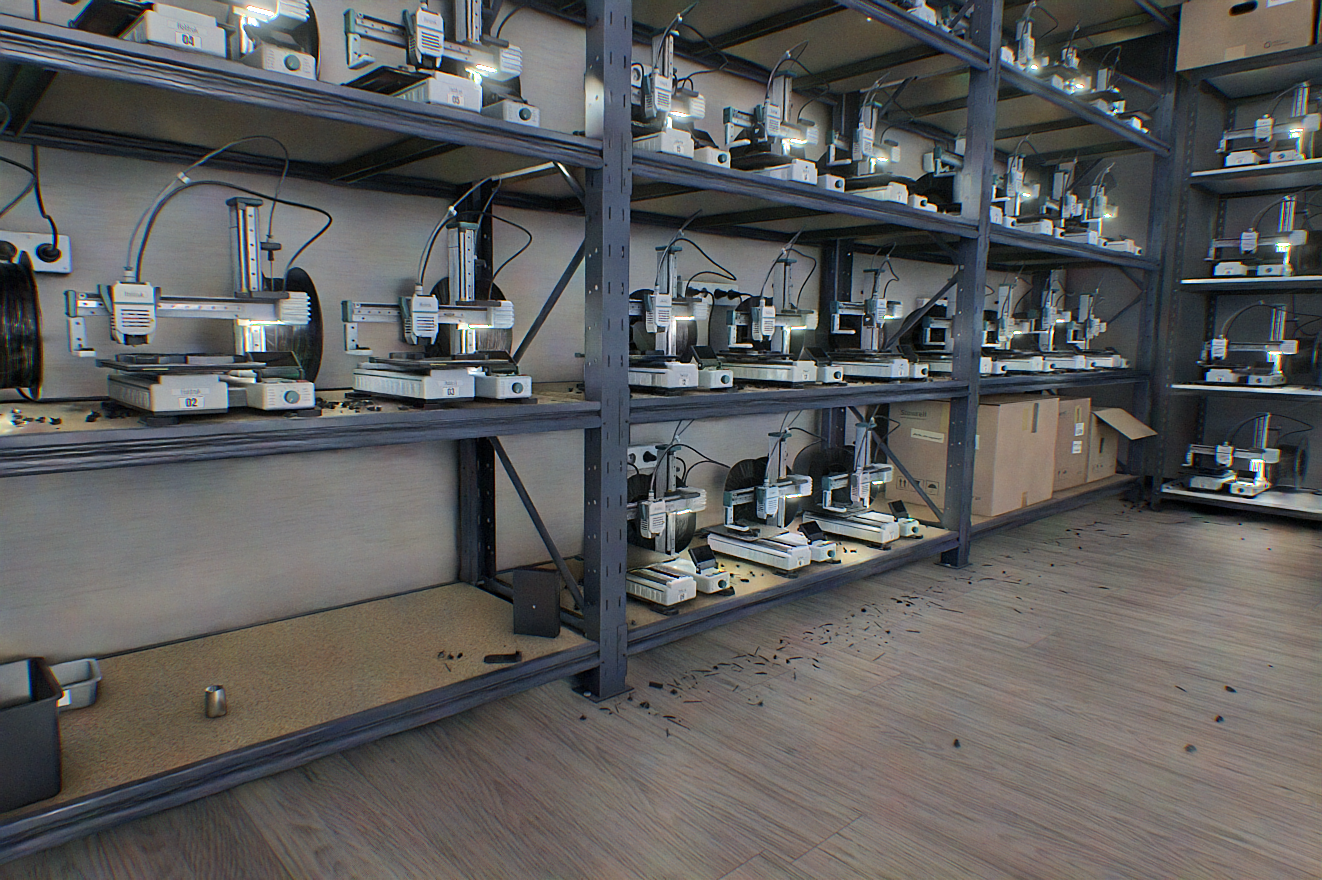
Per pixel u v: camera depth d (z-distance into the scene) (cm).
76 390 164.3
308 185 190.0
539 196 223.3
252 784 144.8
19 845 111.7
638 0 222.3
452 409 149.9
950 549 287.9
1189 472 375.8
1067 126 335.9
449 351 187.4
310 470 197.0
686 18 234.5
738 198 221.6
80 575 167.9
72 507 165.8
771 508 237.4
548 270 236.8
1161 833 134.6
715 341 286.5
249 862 123.7
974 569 285.4
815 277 320.5
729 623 228.6
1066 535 336.6
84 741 133.2
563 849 128.0
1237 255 416.7
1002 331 327.6
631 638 184.6
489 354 156.6
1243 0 347.4
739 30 241.2
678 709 176.1
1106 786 148.4
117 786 120.2
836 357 297.2
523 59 224.3
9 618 160.8
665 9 228.2
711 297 276.9
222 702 142.7
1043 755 159.1
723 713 174.5
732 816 137.4
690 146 187.6
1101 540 329.1
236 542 187.5
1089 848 130.3
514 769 151.0
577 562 240.4
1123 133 346.3
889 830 134.2
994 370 303.4
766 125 219.5
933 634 222.6
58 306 160.9
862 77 285.8
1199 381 407.7
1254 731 170.2
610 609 179.6
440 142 149.5
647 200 227.3
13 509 159.4
